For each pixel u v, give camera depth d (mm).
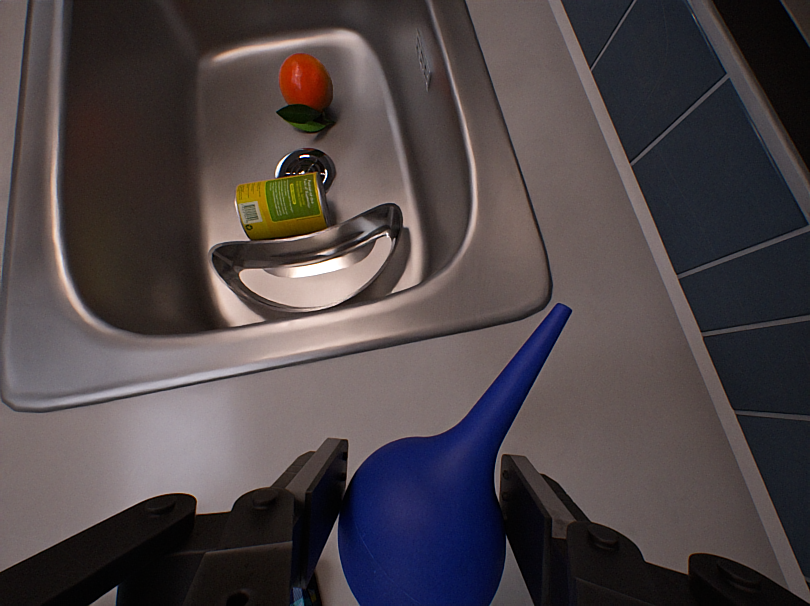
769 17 166
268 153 482
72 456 215
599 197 261
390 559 78
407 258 436
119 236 306
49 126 274
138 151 359
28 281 241
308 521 73
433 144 356
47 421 220
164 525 57
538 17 306
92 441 217
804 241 166
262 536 56
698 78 200
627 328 236
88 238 273
